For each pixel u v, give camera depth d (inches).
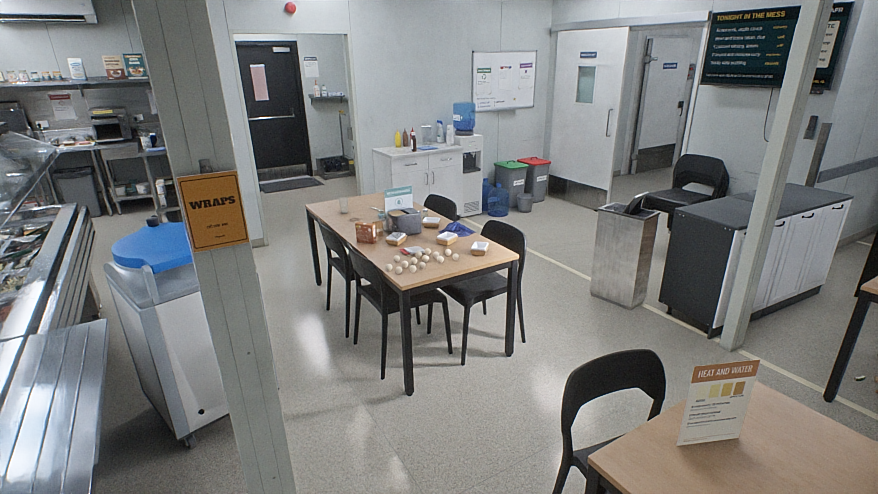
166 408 91.73
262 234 199.82
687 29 293.53
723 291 125.05
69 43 234.89
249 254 52.40
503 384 115.14
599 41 215.09
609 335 134.19
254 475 61.96
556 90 243.59
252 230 197.22
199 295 89.68
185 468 93.16
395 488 88.04
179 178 45.98
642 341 131.15
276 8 175.75
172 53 42.96
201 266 50.21
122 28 243.44
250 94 286.05
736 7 166.55
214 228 49.08
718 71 172.77
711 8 173.60
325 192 280.02
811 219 134.31
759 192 111.00
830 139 154.81
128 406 110.09
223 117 46.77
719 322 129.24
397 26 200.89
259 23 174.50
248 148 186.26
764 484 53.16
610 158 223.58
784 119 103.50
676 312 145.31
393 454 95.54
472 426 102.35
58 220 129.49
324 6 183.88
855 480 53.45
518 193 244.10
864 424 100.96
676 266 135.96
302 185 294.95
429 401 109.94
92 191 238.16
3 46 223.36
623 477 54.35
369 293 121.36
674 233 134.45
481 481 89.16
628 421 102.94
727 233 120.78
